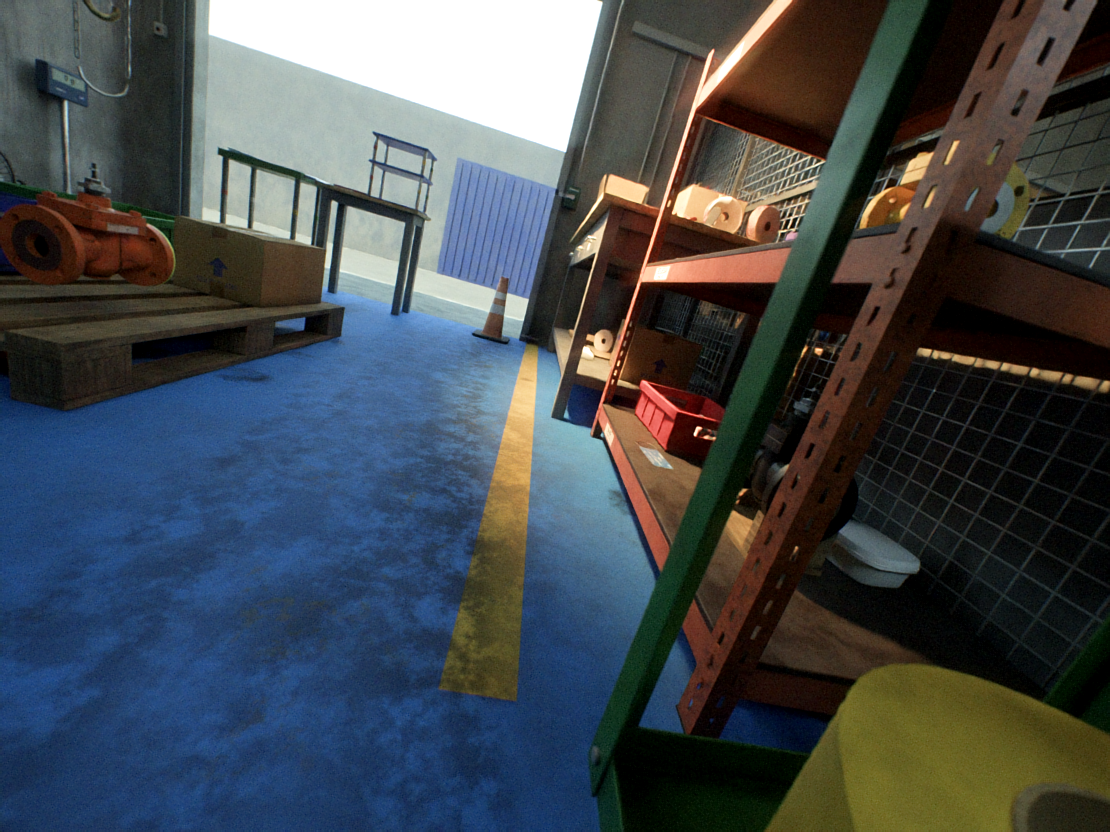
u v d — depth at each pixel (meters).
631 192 2.367
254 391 1.161
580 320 1.568
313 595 0.590
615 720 0.326
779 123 1.328
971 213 0.369
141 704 0.416
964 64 0.889
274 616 0.544
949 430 0.919
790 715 0.619
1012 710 0.282
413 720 0.471
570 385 1.639
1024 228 0.824
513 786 0.437
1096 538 0.628
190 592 0.544
